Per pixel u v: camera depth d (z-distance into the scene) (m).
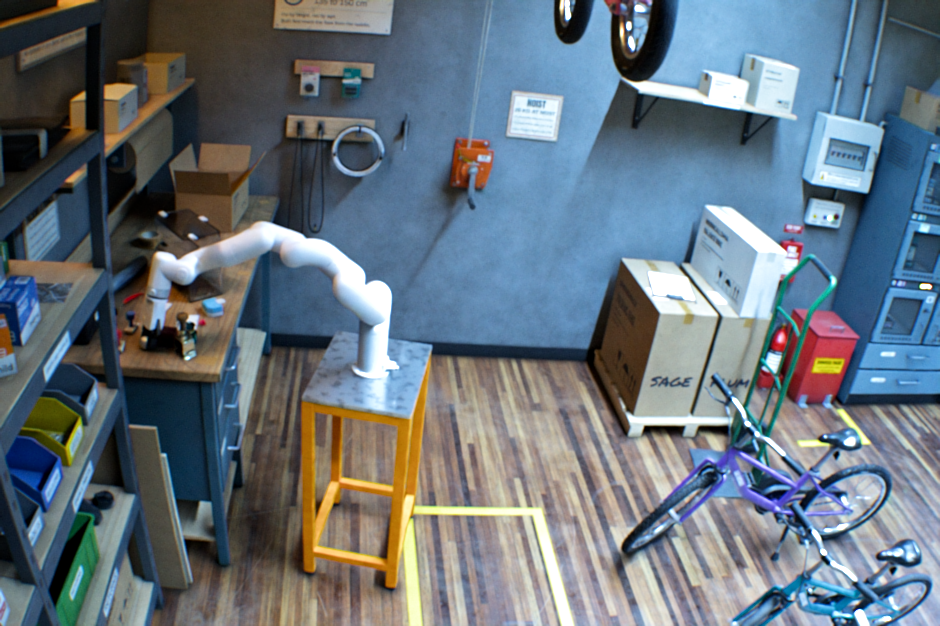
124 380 2.298
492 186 3.943
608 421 3.950
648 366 3.704
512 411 3.935
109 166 2.719
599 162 3.944
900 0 3.637
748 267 3.561
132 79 2.716
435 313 4.246
